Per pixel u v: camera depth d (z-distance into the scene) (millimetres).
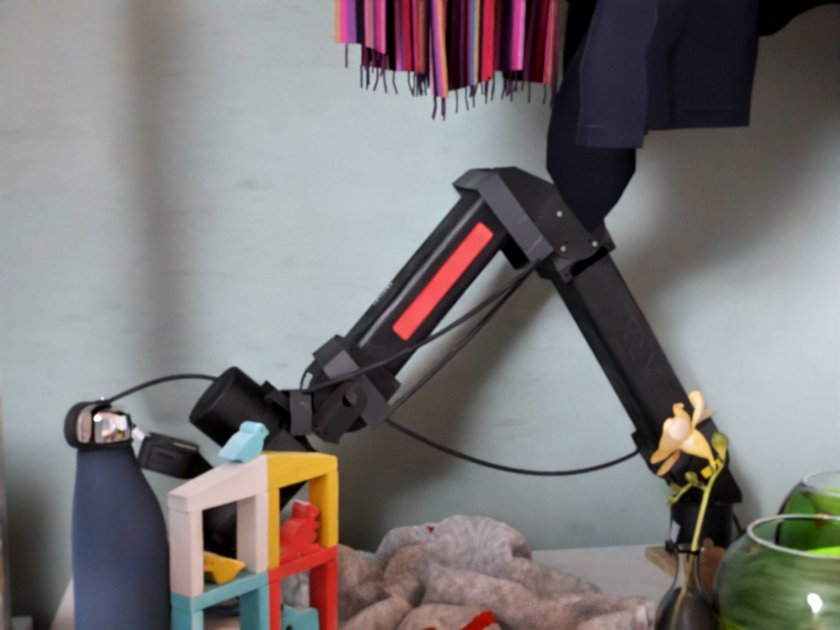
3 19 1131
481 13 867
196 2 1157
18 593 1191
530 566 1010
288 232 1196
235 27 1166
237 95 1173
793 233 1282
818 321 1298
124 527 843
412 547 1059
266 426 983
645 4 784
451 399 1241
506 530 1040
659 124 795
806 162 1276
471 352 1239
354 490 1235
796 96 1266
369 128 1197
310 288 1205
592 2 1109
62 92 1146
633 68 787
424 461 1244
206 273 1187
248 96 1175
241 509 796
